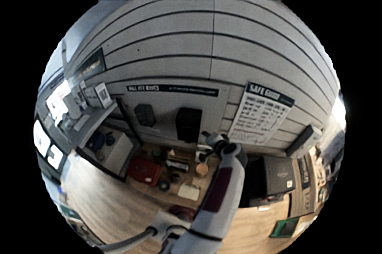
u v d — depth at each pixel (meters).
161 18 0.191
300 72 0.175
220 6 0.123
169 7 0.148
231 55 0.273
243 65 0.286
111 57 0.325
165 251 0.062
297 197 0.615
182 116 0.436
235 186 0.159
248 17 0.127
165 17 0.188
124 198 1.095
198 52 0.295
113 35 0.226
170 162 0.657
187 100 0.450
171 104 0.488
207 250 0.055
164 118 0.577
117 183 1.261
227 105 0.441
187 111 0.461
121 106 0.564
